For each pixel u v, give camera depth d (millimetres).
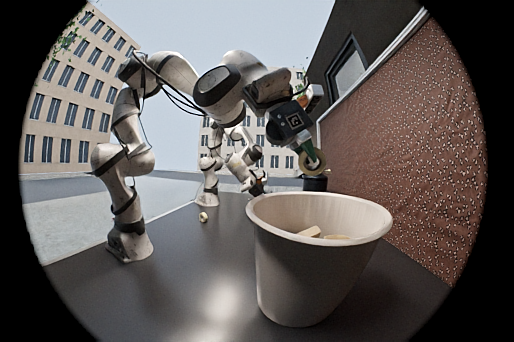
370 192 567
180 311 149
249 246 490
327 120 1205
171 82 298
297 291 127
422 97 168
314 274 117
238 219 778
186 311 154
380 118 468
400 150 350
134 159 312
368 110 560
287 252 137
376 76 411
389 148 425
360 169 686
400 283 114
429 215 157
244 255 426
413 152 272
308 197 352
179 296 194
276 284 149
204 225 651
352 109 735
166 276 249
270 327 137
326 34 958
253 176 686
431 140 169
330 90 1292
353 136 762
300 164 246
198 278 279
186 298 195
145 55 237
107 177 226
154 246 374
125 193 277
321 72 1401
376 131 516
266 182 655
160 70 256
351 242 94
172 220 645
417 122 229
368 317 81
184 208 873
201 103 237
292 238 121
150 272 239
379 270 217
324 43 1089
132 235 279
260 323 150
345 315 121
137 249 279
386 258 254
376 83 430
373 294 141
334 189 1050
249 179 657
